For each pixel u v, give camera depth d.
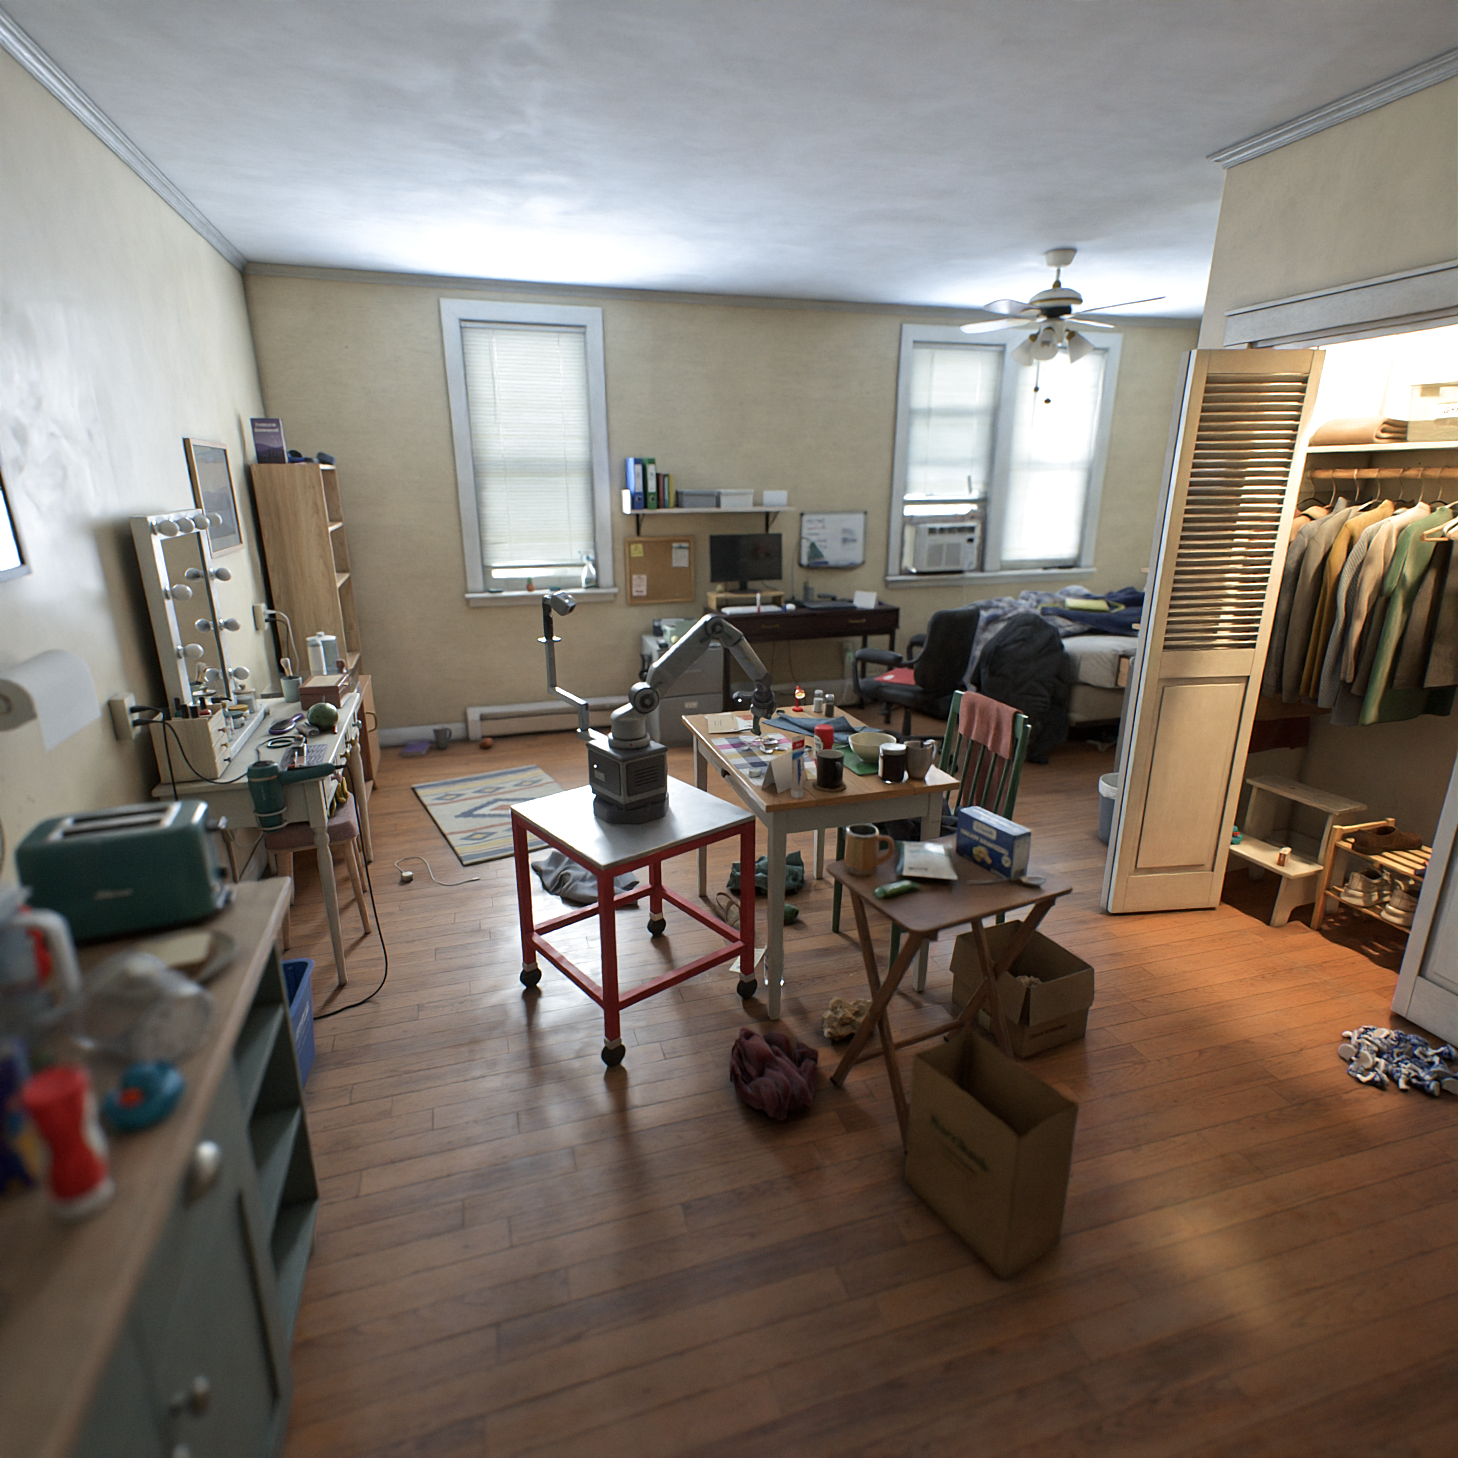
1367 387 3.218
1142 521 6.480
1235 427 2.752
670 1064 2.431
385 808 4.291
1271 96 2.490
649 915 3.092
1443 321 2.372
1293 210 2.719
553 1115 2.242
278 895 1.597
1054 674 4.773
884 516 5.841
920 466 5.842
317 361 4.611
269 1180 1.592
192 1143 1.047
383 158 2.924
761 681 2.585
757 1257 1.841
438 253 4.162
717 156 2.887
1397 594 2.772
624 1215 1.943
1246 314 2.873
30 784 1.871
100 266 2.563
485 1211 1.957
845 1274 1.803
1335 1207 1.978
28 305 2.091
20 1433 0.718
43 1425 0.723
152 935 1.464
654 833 2.419
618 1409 1.551
